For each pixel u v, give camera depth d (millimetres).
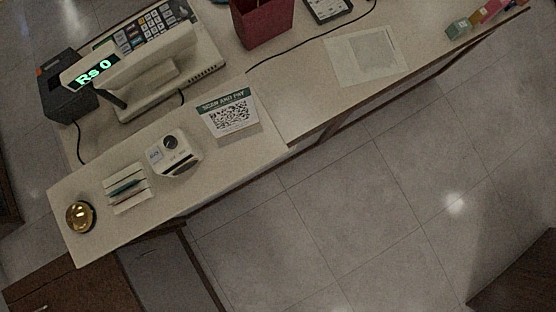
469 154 1798
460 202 1750
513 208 1735
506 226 1718
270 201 1767
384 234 1729
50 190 691
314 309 1663
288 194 1773
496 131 1821
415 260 1700
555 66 1902
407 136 1821
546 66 1901
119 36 889
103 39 896
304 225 1743
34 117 1868
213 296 1562
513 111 1843
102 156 704
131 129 899
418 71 921
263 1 876
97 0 2009
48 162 1815
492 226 1721
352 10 957
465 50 1399
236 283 1693
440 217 1738
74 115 865
